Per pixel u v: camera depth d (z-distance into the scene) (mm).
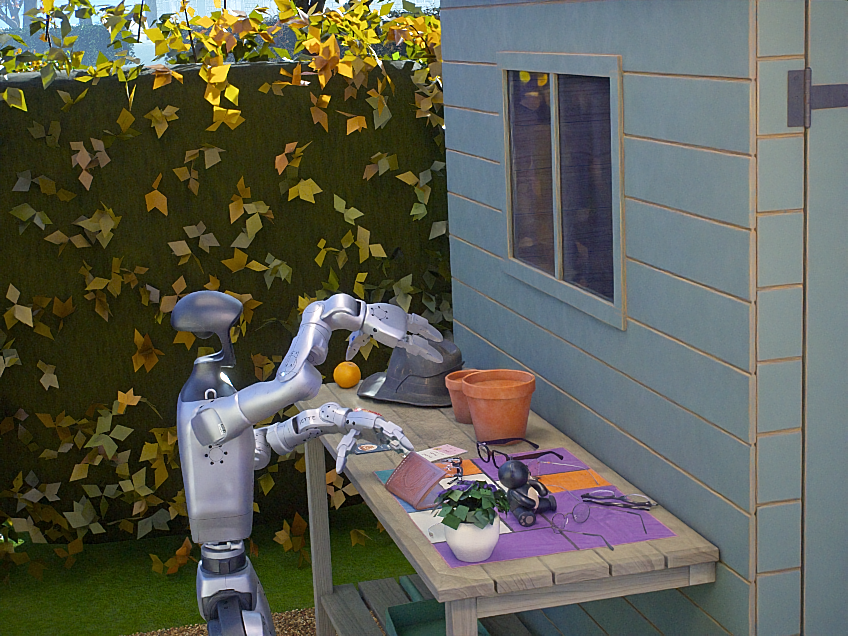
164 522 4936
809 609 2522
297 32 5142
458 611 2491
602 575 2517
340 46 35963
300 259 4887
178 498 4823
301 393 2622
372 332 2716
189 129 4736
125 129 4590
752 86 2313
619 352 2952
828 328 2430
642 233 2782
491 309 3788
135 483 4764
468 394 3225
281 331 4915
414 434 3357
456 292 4098
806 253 2395
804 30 2321
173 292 4801
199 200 4774
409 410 3564
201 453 2756
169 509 4819
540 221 4160
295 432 3069
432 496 2901
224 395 2786
